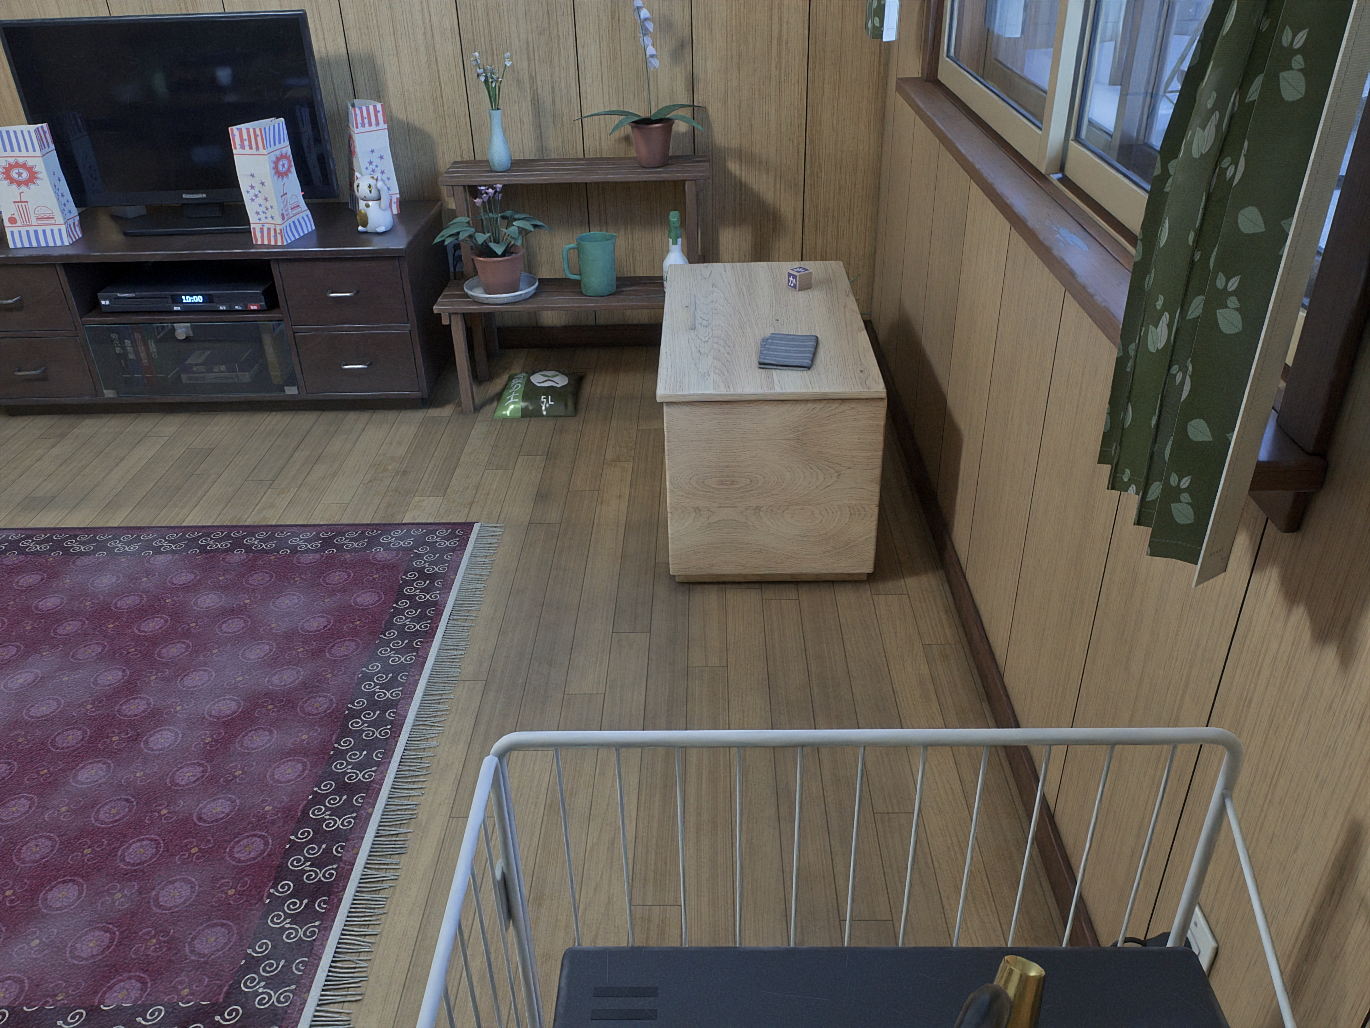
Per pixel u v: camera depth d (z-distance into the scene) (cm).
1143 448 94.0
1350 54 64.7
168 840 170.7
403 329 291.4
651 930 154.4
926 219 250.0
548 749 186.9
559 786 86.4
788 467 211.6
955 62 227.0
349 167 305.6
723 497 215.4
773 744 83.1
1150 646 124.3
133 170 291.1
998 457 189.5
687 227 299.2
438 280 314.7
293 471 277.7
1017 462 177.7
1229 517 81.9
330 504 262.5
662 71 302.9
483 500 262.0
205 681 204.5
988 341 195.4
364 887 162.5
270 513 259.5
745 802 175.0
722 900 158.5
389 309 288.6
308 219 291.0
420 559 238.9
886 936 152.4
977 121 204.3
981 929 153.0
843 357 215.1
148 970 150.4
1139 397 92.2
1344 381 84.8
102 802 178.2
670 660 207.0
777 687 199.3
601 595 226.2
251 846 169.2
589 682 202.0
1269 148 70.7
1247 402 76.0
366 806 175.9
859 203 320.3
